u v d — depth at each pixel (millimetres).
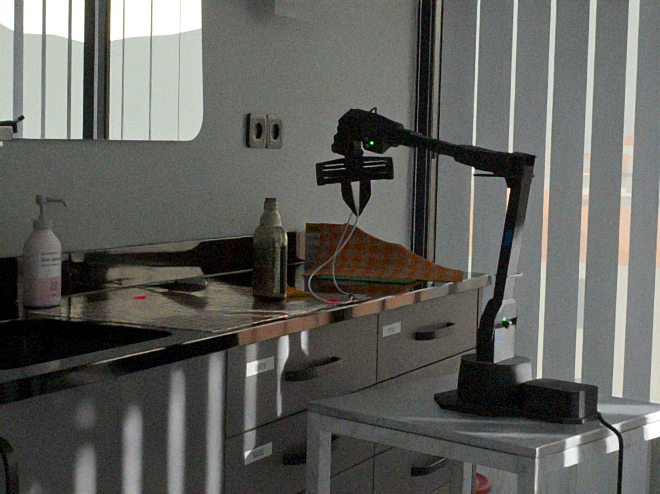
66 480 1688
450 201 3809
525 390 2159
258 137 3080
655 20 3529
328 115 3417
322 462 2223
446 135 3782
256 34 3050
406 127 3895
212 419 2013
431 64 3915
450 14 3754
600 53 3557
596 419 2133
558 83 3614
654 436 2219
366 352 2525
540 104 3712
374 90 3671
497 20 3727
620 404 2279
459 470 2560
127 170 2613
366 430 2144
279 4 2997
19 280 2297
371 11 3622
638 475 3637
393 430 2105
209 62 2869
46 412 1642
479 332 2204
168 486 1910
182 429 1936
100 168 2531
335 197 3484
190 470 1963
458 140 3806
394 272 3036
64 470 1683
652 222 3588
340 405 2205
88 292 2479
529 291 3745
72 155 2449
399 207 3882
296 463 2236
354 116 2356
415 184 3886
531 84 3688
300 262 3268
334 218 3486
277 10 2993
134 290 2551
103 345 2060
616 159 3623
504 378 2185
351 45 3518
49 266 2248
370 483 2580
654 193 3584
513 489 3774
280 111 3178
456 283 2899
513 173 2184
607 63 3575
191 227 2842
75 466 1703
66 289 2420
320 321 2291
